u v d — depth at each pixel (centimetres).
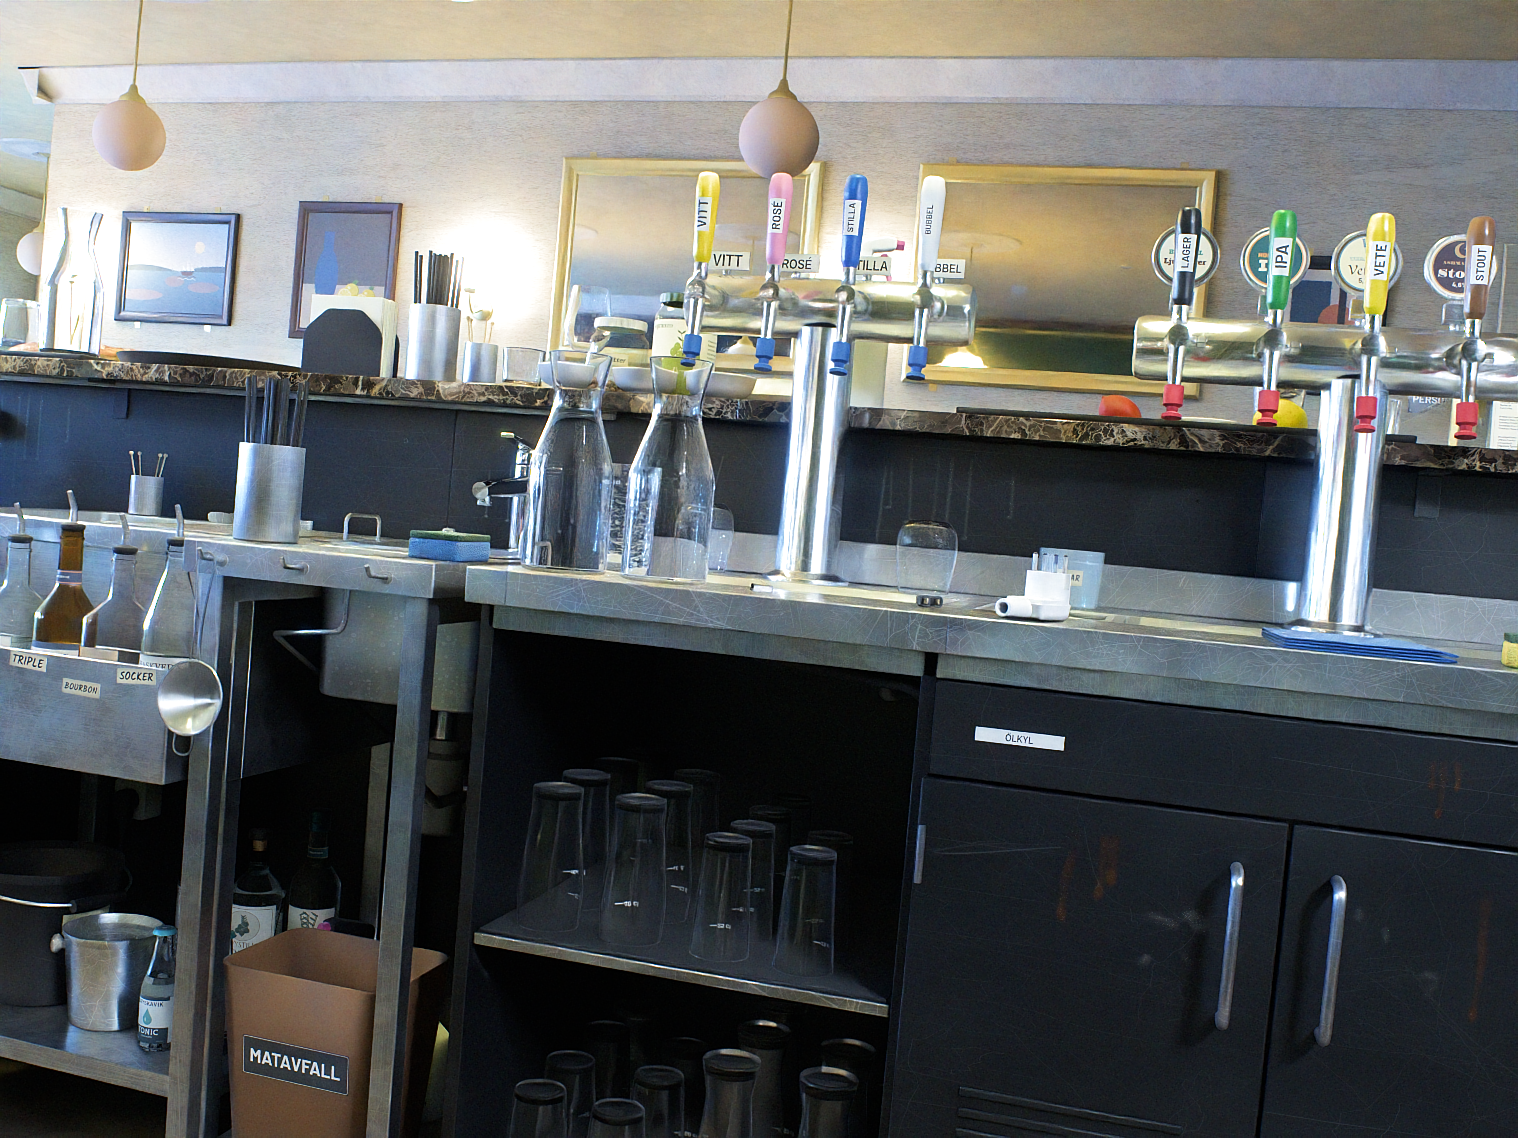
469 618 177.5
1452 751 137.4
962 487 209.2
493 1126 179.0
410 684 166.9
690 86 581.0
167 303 653.0
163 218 652.7
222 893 188.8
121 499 249.0
